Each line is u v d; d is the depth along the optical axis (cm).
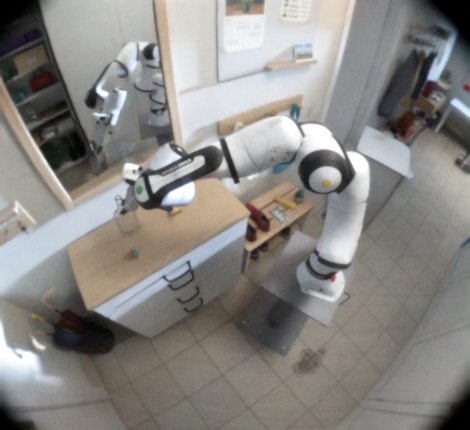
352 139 242.4
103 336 141.2
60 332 101.1
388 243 207.9
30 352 86.2
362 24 151.2
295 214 171.5
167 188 54.0
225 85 95.1
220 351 156.7
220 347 158.4
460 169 288.0
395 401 95.6
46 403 70.1
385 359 145.7
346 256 63.4
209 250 111.5
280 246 207.1
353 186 52.0
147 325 132.5
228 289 184.7
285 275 99.9
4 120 48.8
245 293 182.8
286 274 100.2
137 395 134.3
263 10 73.3
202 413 129.7
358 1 137.8
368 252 202.6
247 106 112.0
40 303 110.3
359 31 158.3
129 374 143.0
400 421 76.1
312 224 220.8
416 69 161.7
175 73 77.7
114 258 95.4
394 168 143.1
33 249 86.7
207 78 87.3
